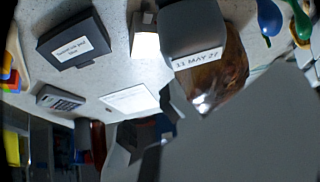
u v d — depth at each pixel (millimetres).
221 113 62
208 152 58
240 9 210
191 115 83
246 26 249
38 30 150
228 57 207
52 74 254
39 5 120
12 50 127
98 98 415
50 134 3215
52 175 2960
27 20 125
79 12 162
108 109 513
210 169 54
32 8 117
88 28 170
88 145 532
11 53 129
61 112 452
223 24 113
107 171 107
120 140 120
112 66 296
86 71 286
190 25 116
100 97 412
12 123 2600
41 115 432
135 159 2795
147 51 222
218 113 63
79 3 150
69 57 204
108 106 495
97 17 174
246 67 223
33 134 3146
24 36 142
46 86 273
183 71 283
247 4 199
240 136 52
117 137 123
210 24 112
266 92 51
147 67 330
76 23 156
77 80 305
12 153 464
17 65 163
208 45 117
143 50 217
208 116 67
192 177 57
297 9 136
